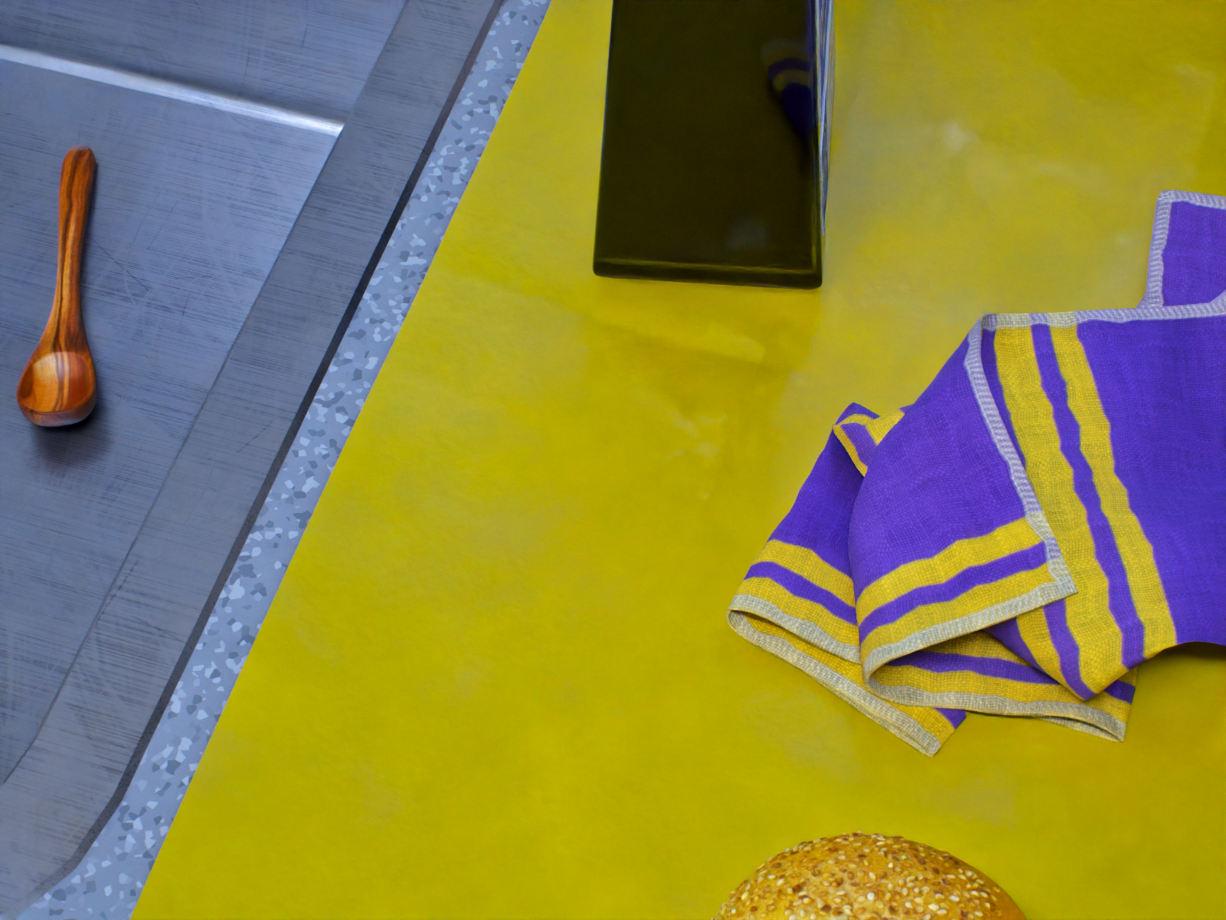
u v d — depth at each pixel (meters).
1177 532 0.605
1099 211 0.696
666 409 0.661
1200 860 0.587
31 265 0.909
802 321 0.677
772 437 0.655
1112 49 0.729
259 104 0.946
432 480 0.651
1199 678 0.614
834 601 0.621
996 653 0.613
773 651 0.618
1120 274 0.683
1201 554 0.601
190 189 0.927
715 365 0.669
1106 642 0.588
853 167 0.705
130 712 0.614
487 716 0.612
